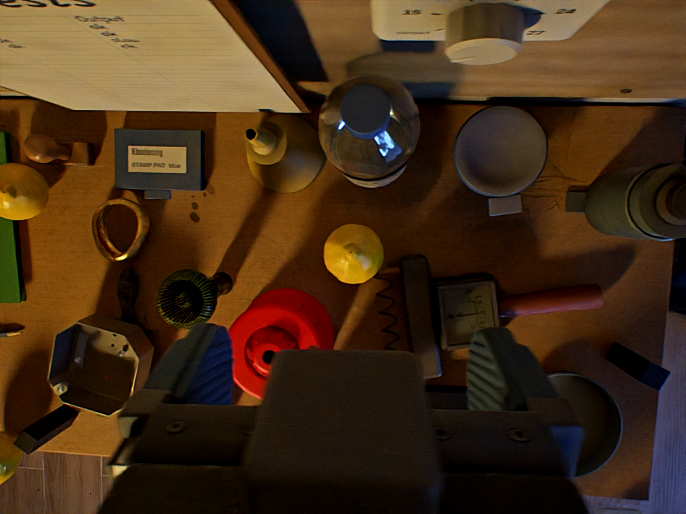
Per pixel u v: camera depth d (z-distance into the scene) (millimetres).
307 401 90
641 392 561
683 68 372
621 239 548
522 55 354
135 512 93
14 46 271
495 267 564
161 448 109
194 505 95
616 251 549
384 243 575
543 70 388
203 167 582
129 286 592
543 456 106
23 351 634
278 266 590
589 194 534
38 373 635
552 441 110
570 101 542
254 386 524
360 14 289
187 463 106
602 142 540
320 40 336
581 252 553
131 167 582
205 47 262
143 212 587
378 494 76
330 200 576
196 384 147
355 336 588
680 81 407
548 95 469
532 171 499
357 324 587
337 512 78
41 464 1610
